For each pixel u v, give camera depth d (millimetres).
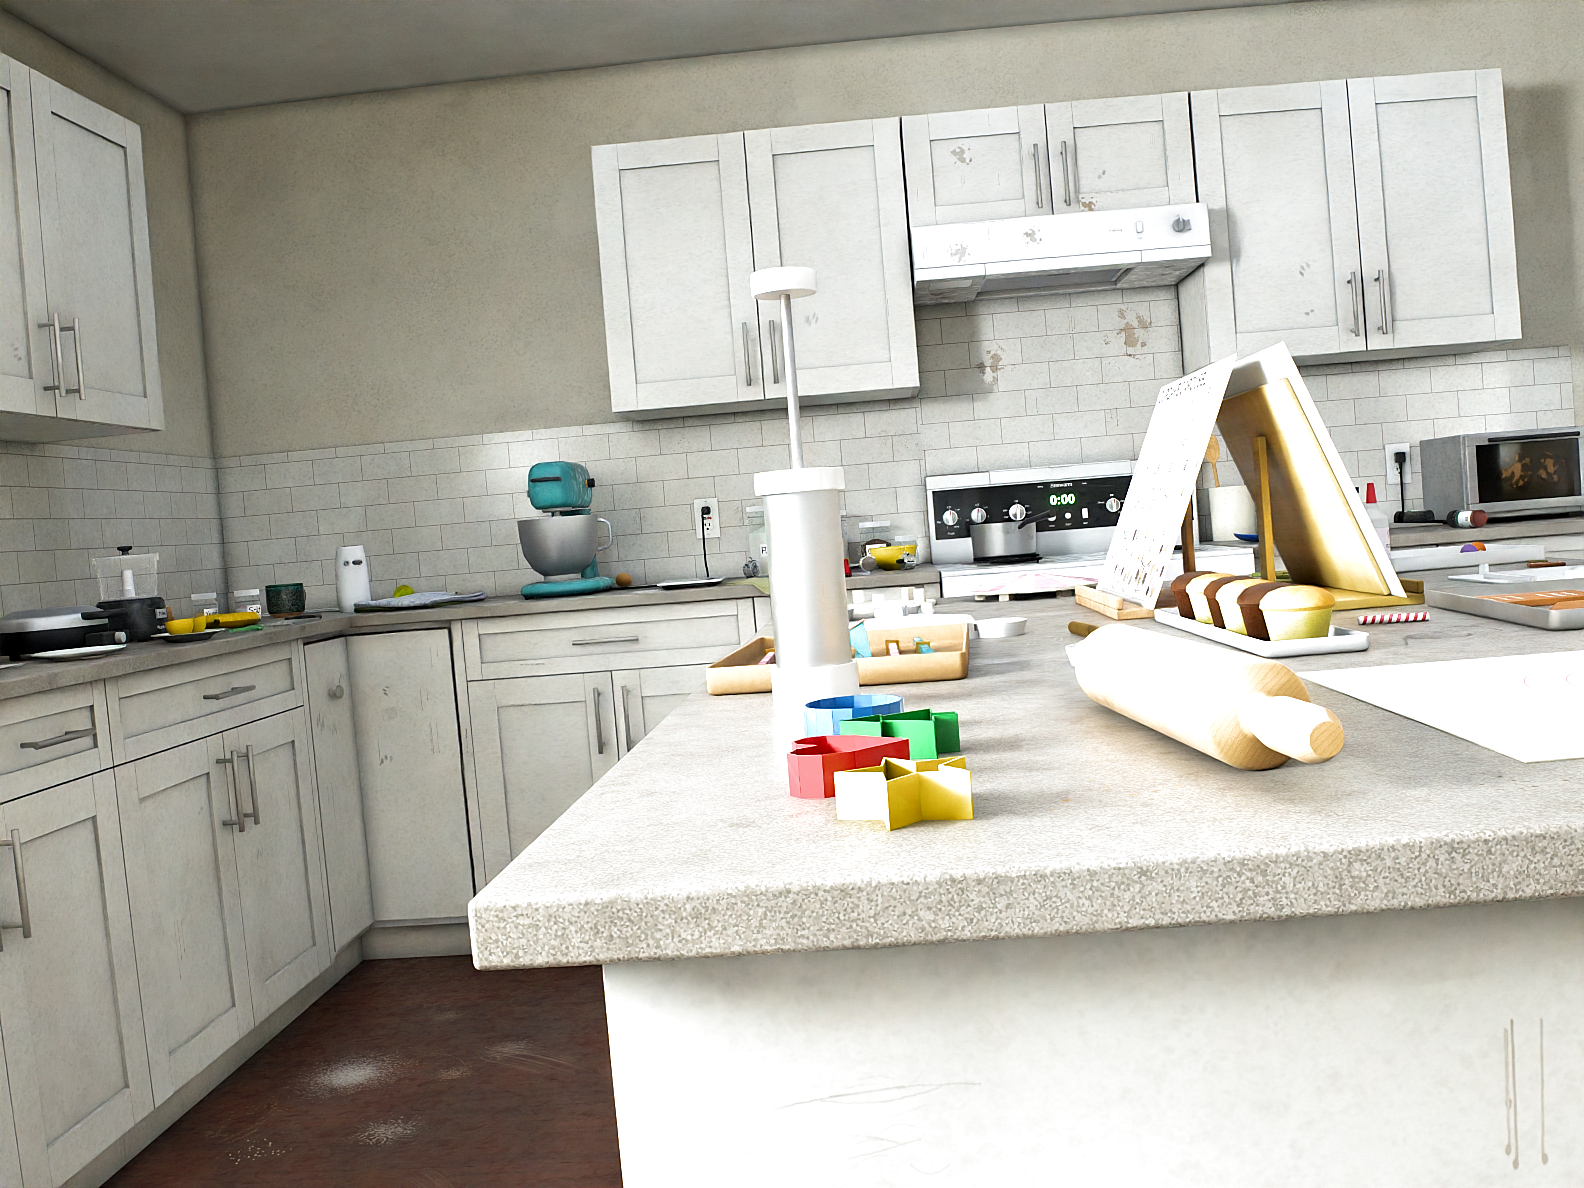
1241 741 684
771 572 1035
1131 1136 589
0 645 2674
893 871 553
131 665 2506
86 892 2358
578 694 3584
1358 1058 582
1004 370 4063
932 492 4014
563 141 4105
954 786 637
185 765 2724
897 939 550
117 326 3098
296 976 3144
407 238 4146
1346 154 3663
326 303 4169
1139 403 4046
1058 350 4051
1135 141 3700
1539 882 535
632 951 556
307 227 4161
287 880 3160
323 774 3394
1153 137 3697
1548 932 575
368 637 3607
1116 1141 590
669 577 4148
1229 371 1564
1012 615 1828
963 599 2245
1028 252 3605
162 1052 2541
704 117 4078
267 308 4180
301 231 4162
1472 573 1909
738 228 3763
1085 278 3921
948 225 3613
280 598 3828
